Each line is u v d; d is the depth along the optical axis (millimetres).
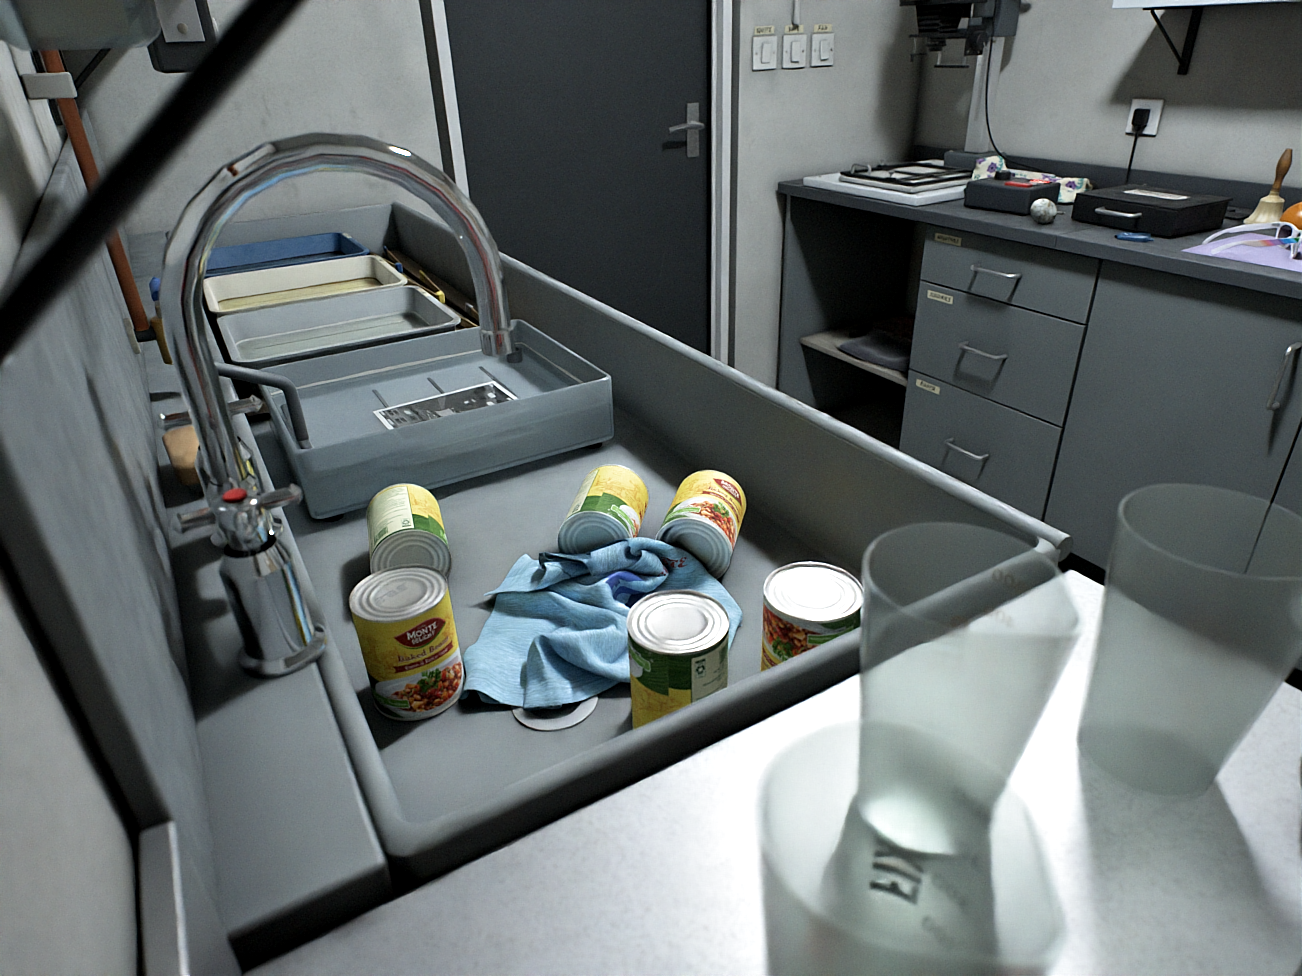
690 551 811
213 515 478
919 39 2697
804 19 2456
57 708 280
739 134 2499
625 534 816
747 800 447
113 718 302
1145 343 1765
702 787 456
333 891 388
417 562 808
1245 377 1614
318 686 509
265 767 453
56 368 384
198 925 310
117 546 400
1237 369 1622
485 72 2124
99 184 164
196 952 292
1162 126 2157
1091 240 1794
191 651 542
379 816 421
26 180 604
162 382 984
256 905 380
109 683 297
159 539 589
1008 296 2025
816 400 3049
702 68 2422
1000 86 2520
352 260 1716
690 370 1004
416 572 683
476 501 988
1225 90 2013
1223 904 386
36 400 317
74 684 290
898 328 2923
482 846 427
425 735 657
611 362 1190
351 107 1945
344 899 393
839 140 2696
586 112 2299
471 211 563
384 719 674
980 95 2442
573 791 445
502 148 2222
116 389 612
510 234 2328
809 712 503
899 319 3011
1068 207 2113
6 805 211
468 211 561
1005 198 2051
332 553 897
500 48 2120
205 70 164
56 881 229
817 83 2567
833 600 632
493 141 2203
